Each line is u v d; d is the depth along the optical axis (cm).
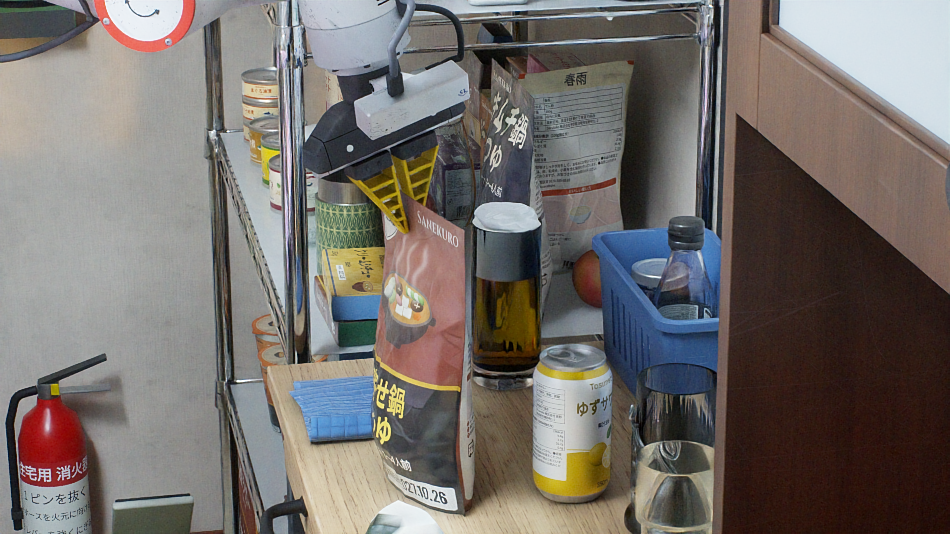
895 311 123.9
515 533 187.5
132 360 368.1
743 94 116.9
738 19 116.9
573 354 191.9
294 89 218.7
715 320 199.7
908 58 96.9
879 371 124.8
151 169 358.7
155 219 361.4
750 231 120.7
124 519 346.0
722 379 123.9
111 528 376.6
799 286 122.2
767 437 124.7
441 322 185.9
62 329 364.1
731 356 122.8
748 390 123.6
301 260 224.3
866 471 126.6
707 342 200.9
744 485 125.4
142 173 358.7
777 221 120.8
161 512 345.0
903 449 126.7
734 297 121.7
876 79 100.7
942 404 126.3
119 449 372.5
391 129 179.1
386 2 180.9
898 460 126.8
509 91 236.7
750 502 125.8
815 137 106.7
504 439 205.6
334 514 191.0
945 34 92.9
